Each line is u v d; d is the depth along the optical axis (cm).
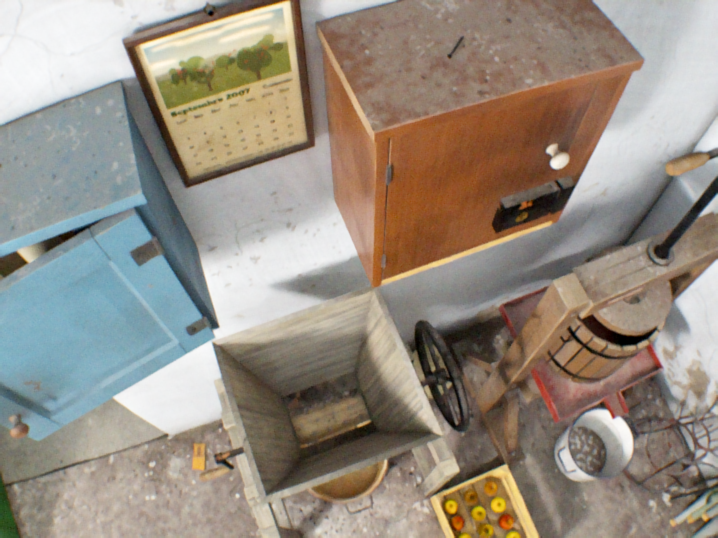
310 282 148.3
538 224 114.2
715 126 153.5
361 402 149.2
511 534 196.5
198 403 195.9
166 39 70.2
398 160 77.5
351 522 204.2
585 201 170.1
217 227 113.2
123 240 69.6
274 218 118.1
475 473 211.8
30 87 69.0
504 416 199.6
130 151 68.6
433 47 76.3
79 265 68.1
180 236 93.6
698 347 193.0
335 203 121.8
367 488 207.8
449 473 153.5
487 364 199.9
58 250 65.1
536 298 194.4
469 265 178.5
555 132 86.0
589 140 92.1
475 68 74.5
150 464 213.1
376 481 194.5
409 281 171.7
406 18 79.1
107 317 80.4
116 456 214.2
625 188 173.9
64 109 72.3
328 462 127.3
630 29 104.9
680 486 206.3
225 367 126.4
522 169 92.3
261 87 84.1
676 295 169.4
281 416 142.2
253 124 90.3
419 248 103.2
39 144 69.6
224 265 126.1
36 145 69.6
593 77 75.7
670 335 208.2
